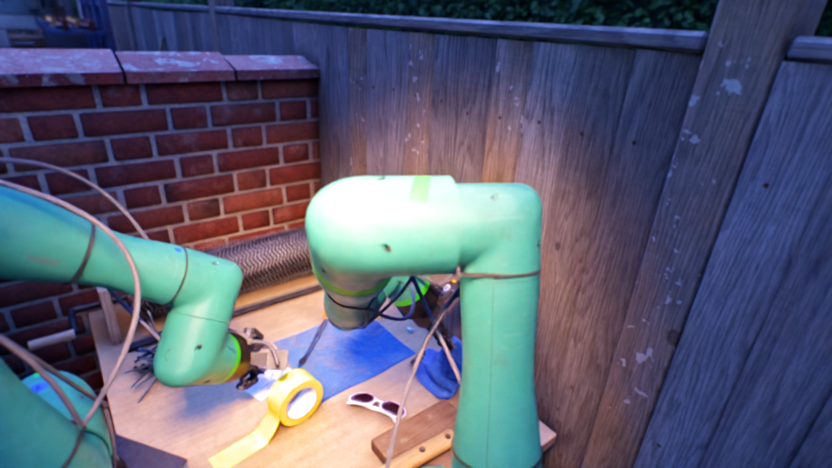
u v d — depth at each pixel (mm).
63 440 574
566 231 935
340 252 512
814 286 632
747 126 647
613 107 803
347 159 1584
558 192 925
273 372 1196
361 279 557
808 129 600
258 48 1966
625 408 913
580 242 918
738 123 655
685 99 711
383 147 1393
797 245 640
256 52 1988
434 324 730
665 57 716
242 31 2074
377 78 1331
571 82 854
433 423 1027
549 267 988
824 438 660
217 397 1110
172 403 1086
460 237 526
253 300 1489
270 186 1667
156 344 1272
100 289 1198
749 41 624
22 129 1191
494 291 559
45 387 730
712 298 739
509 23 927
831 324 629
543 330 1045
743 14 622
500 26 942
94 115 1269
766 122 630
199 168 1490
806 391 670
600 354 941
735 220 687
